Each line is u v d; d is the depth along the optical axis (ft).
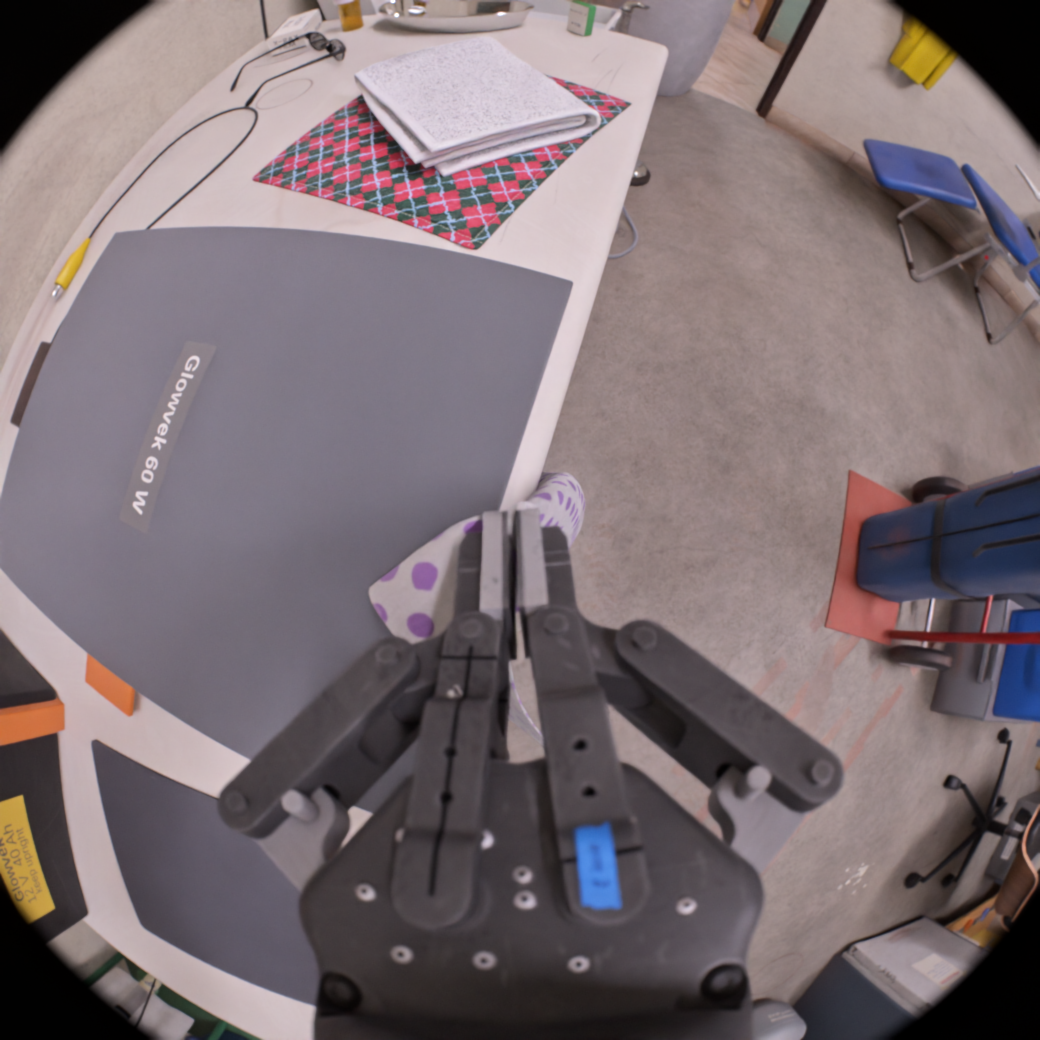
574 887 0.180
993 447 3.637
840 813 2.978
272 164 0.915
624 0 2.578
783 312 3.594
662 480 3.297
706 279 3.584
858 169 4.115
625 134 0.984
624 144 0.975
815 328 3.599
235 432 0.757
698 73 3.610
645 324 3.473
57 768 0.637
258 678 0.702
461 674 0.311
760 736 0.252
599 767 0.238
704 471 3.325
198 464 0.744
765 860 0.207
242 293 0.796
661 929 0.173
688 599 3.188
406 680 0.316
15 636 0.698
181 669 0.691
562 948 0.172
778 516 3.311
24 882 0.309
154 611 0.701
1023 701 1.970
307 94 0.985
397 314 0.803
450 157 0.881
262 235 0.819
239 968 0.605
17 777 0.461
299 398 0.771
